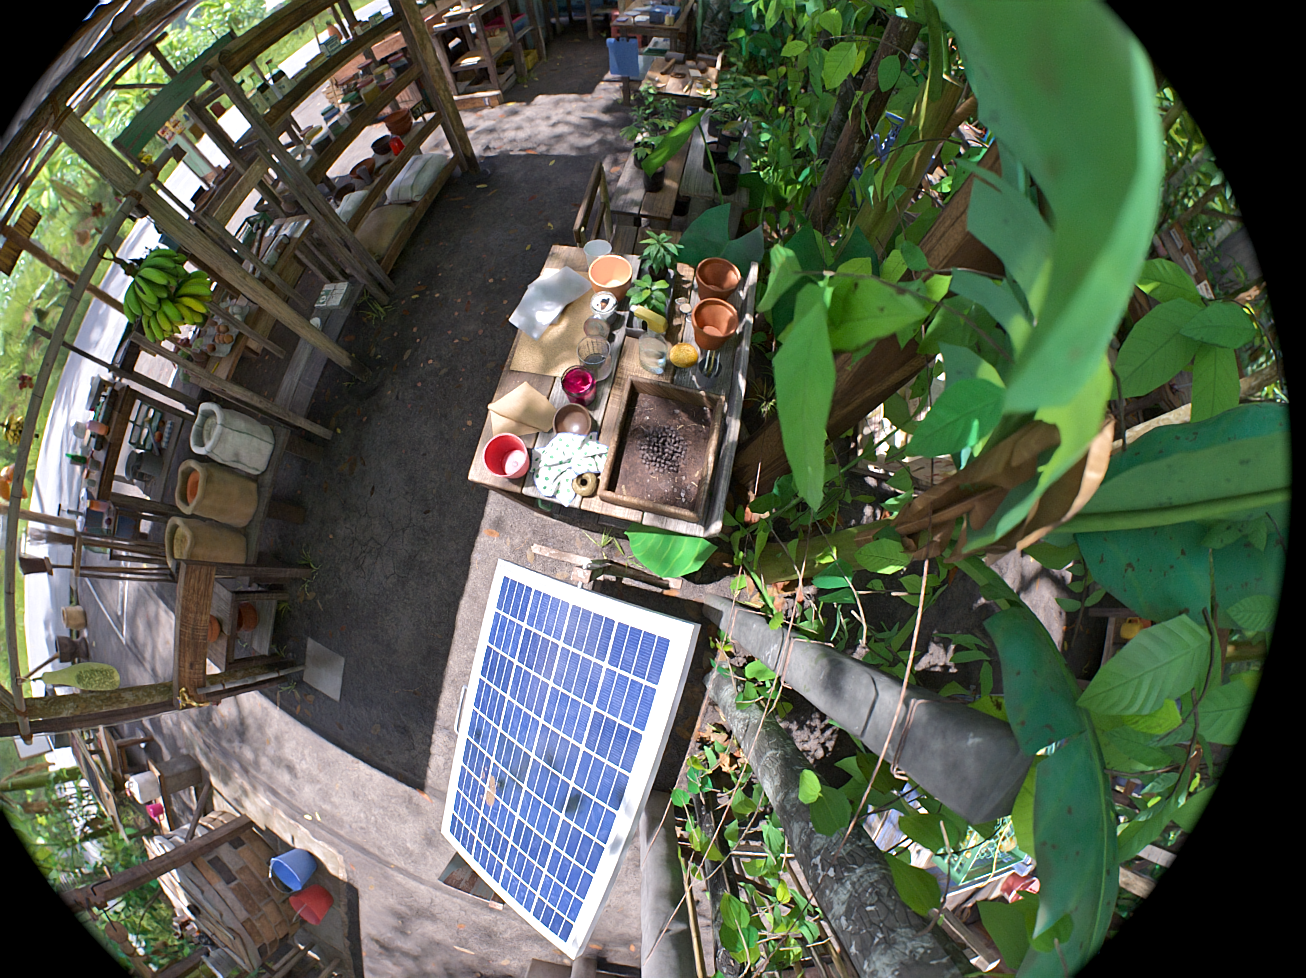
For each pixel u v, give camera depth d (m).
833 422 0.950
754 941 0.415
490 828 0.791
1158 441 0.167
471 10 1.602
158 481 1.756
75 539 0.976
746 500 1.725
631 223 1.749
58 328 0.342
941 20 0.241
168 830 0.997
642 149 1.399
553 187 2.228
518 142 2.394
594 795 0.669
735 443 0.890
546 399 1.036
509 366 1.082
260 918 0.832
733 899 0.518
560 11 3.005
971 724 0.240
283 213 1.396
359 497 1.864
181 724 1.611
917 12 0.259
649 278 0.917
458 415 1.912
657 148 1.139
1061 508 0.175
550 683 0.834
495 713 0.908
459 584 1.737
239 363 2.178
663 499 0.939
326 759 1.563
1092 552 0.252
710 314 1.017
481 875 0.744
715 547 0.929
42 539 0.703
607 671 0.757
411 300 2.104
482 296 2.060
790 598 1.620
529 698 0.856
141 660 1.738
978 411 0.247
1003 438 0.252
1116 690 0.126
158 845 0.696
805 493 0.345
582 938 0.520
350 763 1.558
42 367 0.318
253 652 1.716
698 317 1.009
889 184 0.469
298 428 1.991
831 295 0.309
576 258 1.149
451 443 1.884
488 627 1.019
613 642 0.771
